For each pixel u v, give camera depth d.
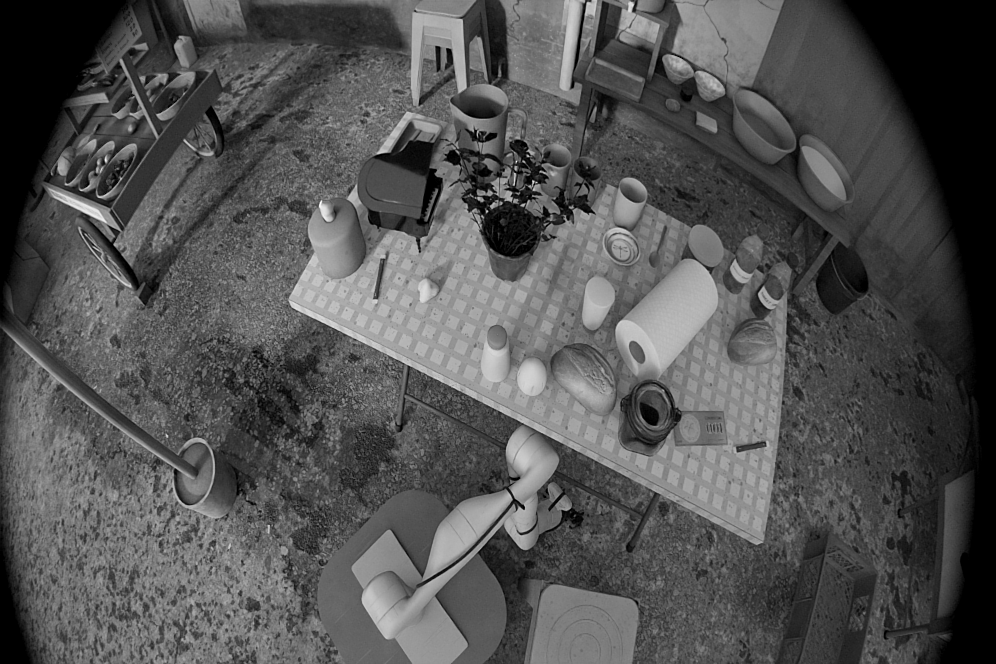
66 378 0.735
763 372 0.963
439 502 1.299
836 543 1.396
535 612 1.120
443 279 1.014
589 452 0.913
